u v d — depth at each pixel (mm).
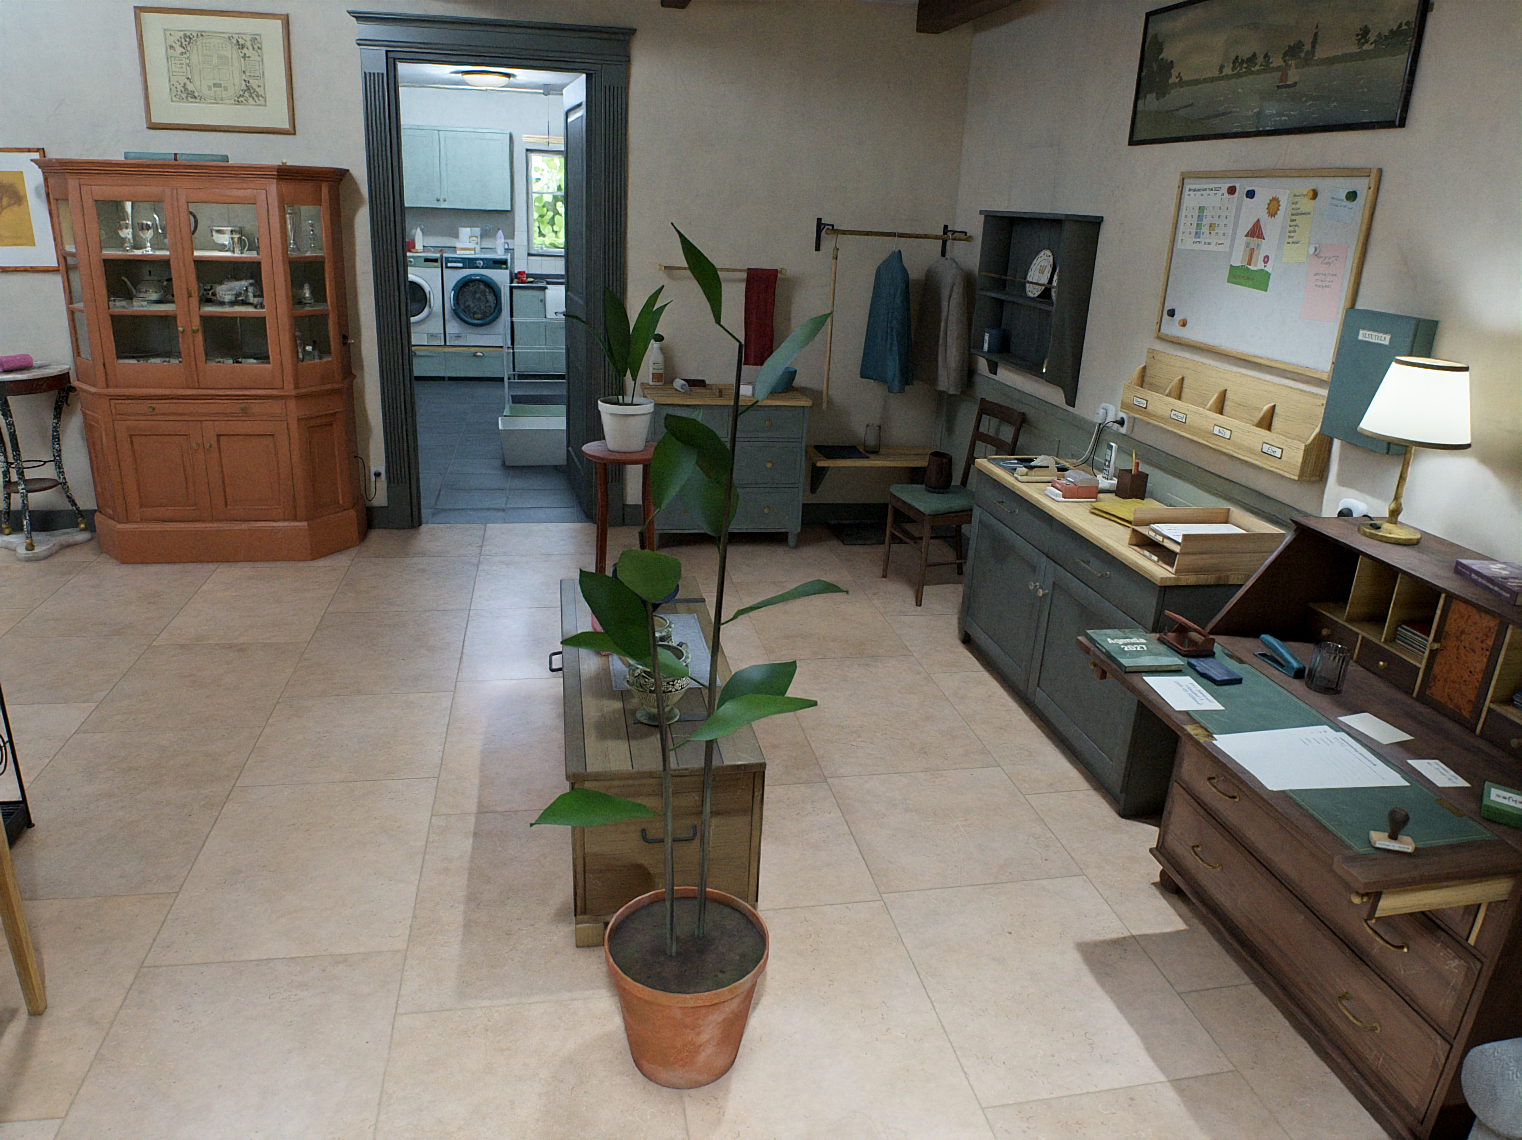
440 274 9499
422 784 3147
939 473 4826
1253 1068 2218
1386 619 2525
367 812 2988
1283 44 2970
